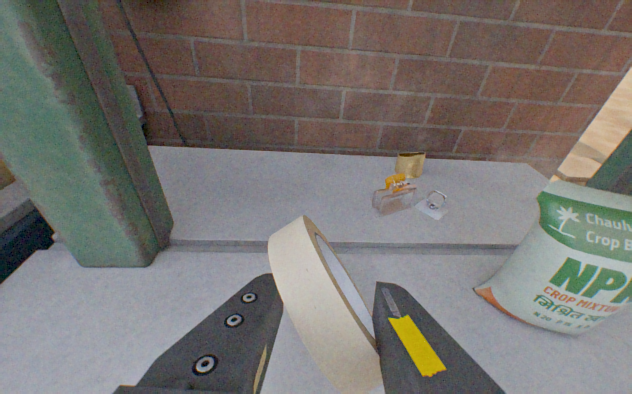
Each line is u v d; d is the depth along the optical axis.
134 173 0.306
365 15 0.573
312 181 0.552
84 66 0.231
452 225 0.474
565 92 0.700
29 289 0.315
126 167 0.293
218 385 0.082
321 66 0.629
